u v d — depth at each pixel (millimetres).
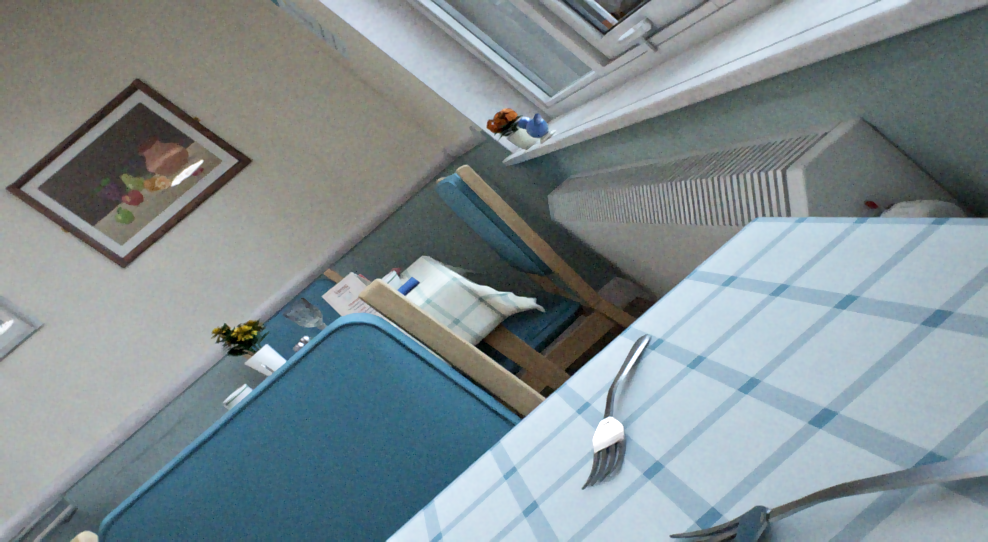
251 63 2966
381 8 2224
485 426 863
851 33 685
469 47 2227
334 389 852
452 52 2261
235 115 2977
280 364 2080
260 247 3037
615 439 526
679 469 452
